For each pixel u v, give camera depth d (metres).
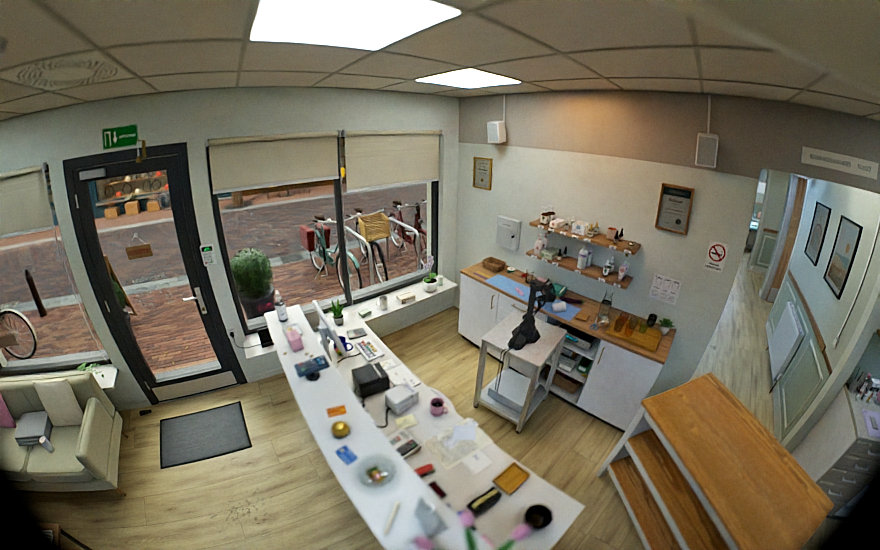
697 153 1.379
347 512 1.129
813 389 0.725
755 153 1.164
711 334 1.430
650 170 1.779
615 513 0.976
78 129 1.009
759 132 1.121
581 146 2.189
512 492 0.865
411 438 1.164
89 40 0.418
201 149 1.695
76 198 1.057
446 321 3.405
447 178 3.288
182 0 0.471
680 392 1.105
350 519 1.081
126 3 0.366
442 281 3.317
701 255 1.520
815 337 0.995
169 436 1.237
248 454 1.385
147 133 1.398
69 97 0.787
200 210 1.754
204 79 1.362
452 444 1.159
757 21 0.223
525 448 1.668
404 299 2.927
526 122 2.568
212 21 0.649
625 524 0.870
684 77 1.161
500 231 2.906
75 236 1.065
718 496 0.445
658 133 1.690
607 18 0.715
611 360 1.700
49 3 0.179
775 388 1.312
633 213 1.919
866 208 0.655
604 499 1.107
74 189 1.042
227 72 1.315
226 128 1.793
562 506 0.753
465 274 2.822
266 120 1.983
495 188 2.975
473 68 1.635
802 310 1.393
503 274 2.773
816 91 0.591
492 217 3.058
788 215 2.485
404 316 3.242
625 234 1.984
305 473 1.365
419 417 1.335
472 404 2.157
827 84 0.476
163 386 1.546
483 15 0.829
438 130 3.027
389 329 3.122
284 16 0.735
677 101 1.539
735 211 1.313
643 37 0.796
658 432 0.951
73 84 0.673
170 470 0.967
